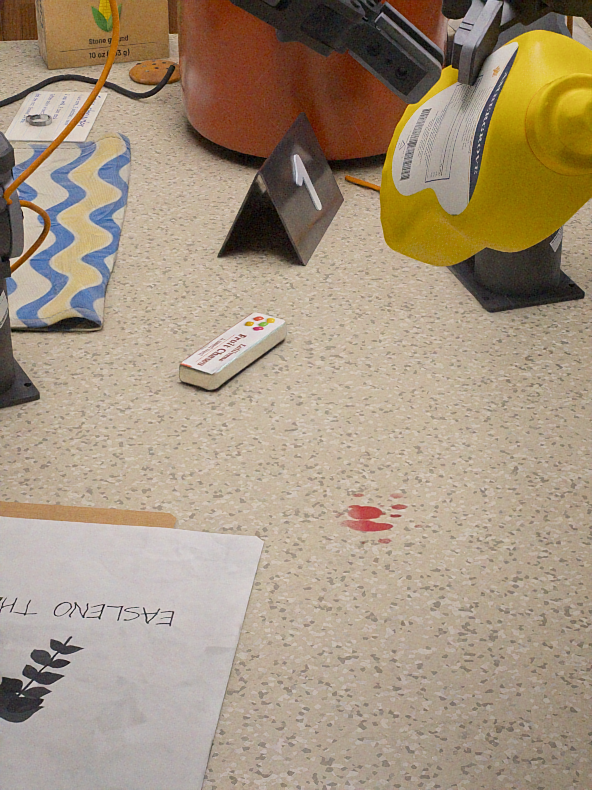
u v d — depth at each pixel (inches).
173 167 61.33
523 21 32.41
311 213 55.86
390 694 36.51
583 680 36.87
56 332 50.62
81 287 51.84
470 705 36.19
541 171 28.71
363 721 35.77
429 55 30.49
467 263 53.99
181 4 61.39
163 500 42.93
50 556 40.72
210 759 34.80
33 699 36.27
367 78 59.09
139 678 36.88
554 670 37.17
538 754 34.88
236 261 54.69
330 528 41.84
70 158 61.63
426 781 34.22
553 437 45.42
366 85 59.19
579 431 45.68
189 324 51.01
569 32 49.79
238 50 59.05
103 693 36.42
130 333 50.54
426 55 30.36
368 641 38.06
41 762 34.60
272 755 34.89
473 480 43.65
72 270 53.33
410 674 37.07
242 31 58.63
